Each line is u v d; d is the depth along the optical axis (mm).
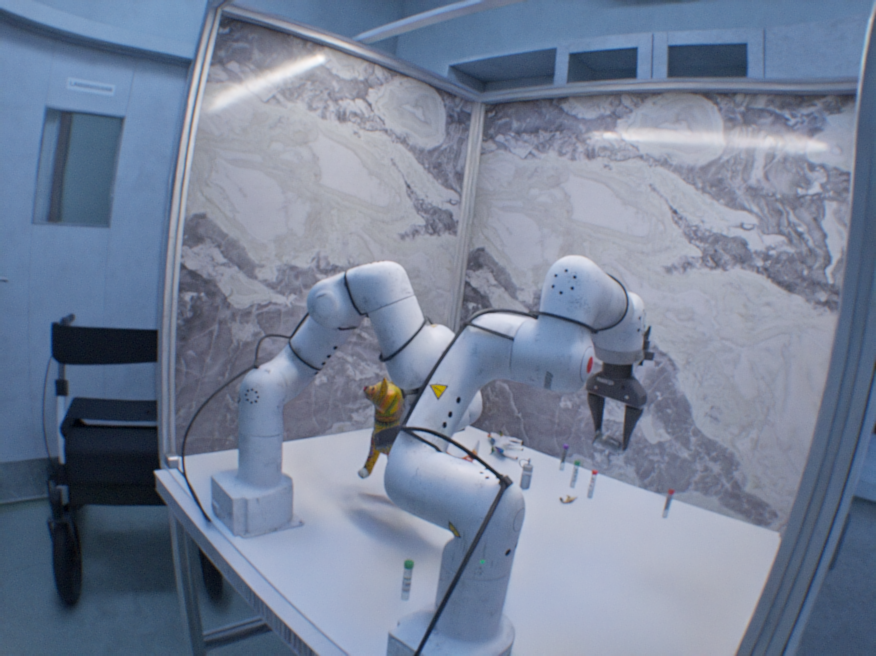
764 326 1054
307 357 972
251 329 1204
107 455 1411
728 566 874
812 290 971
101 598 1451
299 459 1229
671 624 700
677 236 1196
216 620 1524
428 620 589
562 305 613
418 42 2762
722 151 1099
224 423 1190
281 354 981
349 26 2623
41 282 1841
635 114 1249
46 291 1865
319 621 660
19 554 1541
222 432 1189
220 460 1143
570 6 2103
